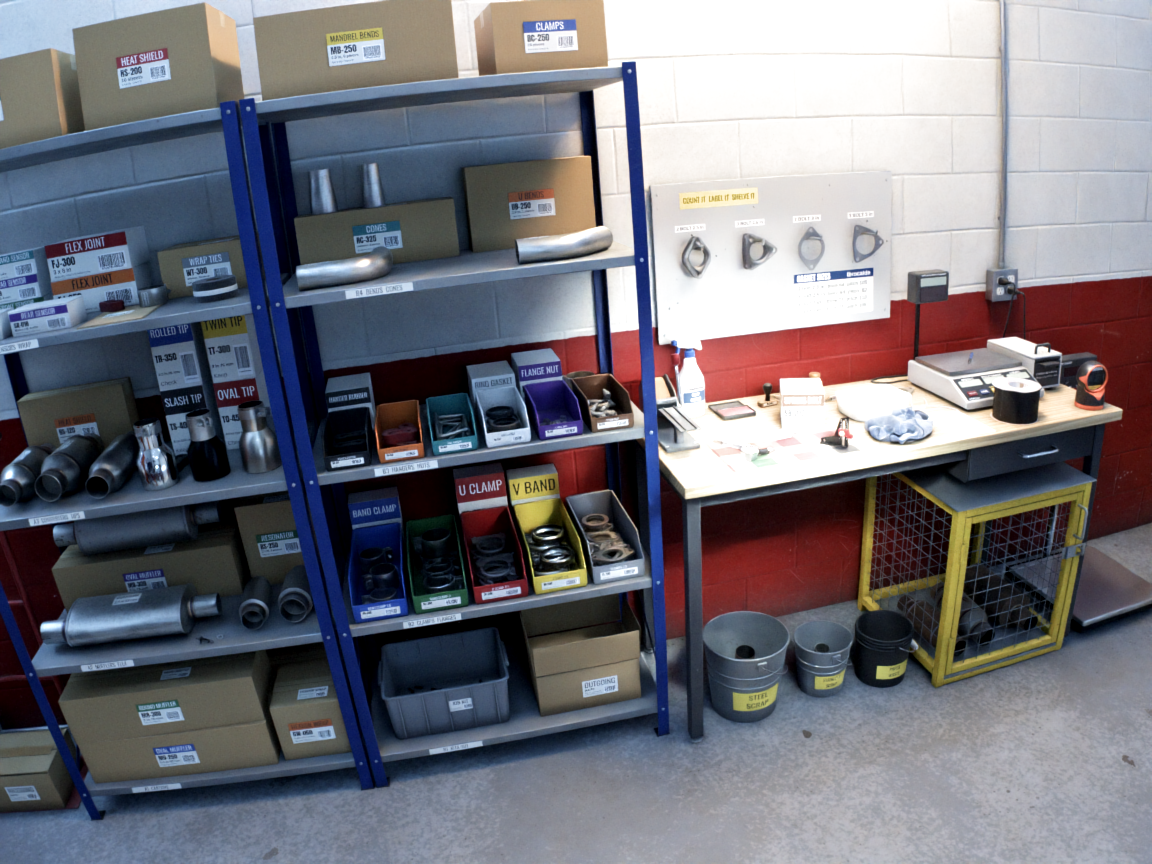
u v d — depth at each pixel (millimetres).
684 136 2445
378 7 1759
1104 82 2656
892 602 3028
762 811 2173
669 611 2978
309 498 2051
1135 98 2702
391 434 2124
